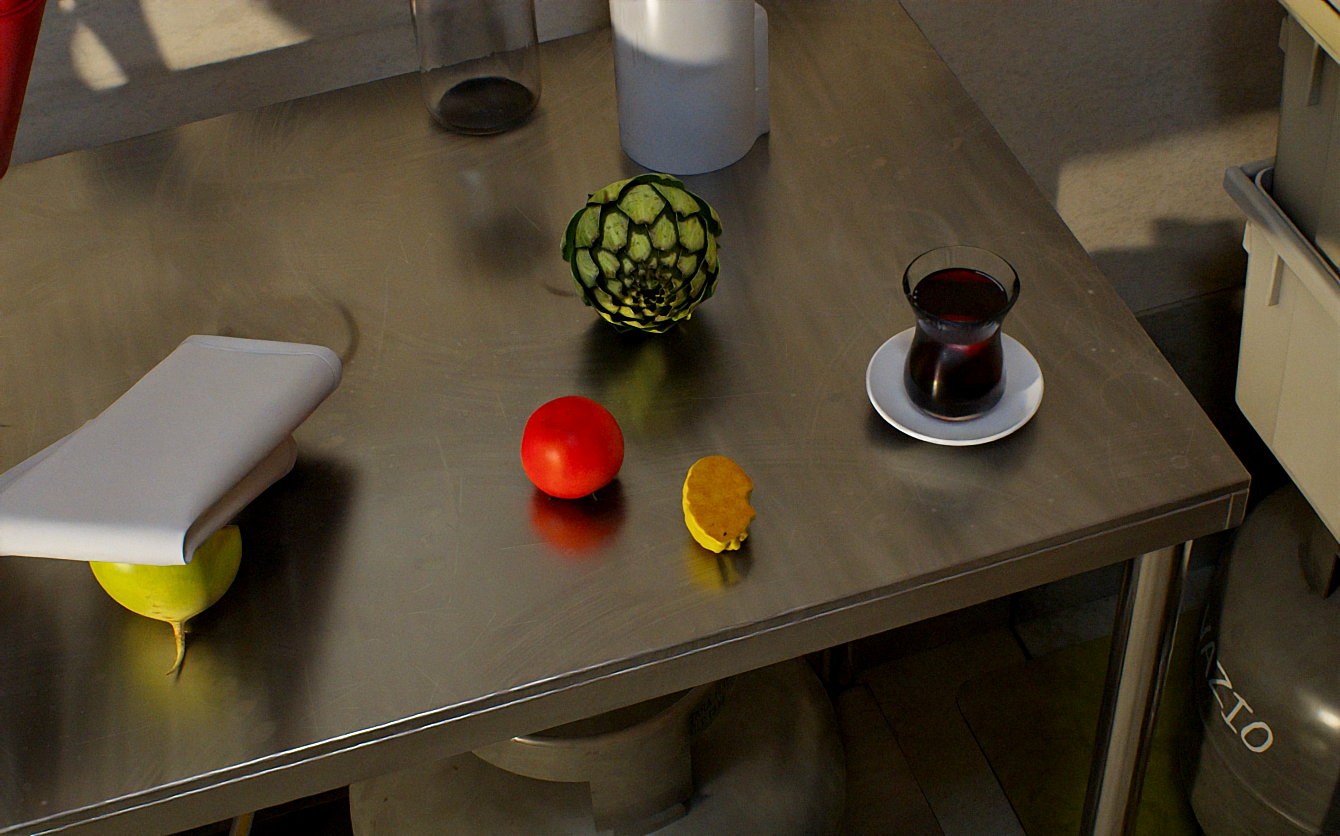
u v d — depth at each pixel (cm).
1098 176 188.9
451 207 135.5
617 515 115.5
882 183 135.3
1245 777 185.6
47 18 145.2
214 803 105.6
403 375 124.3
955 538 113.2
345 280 130.8
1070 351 123.3
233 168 139.6
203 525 102.3
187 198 137.5
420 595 111.9
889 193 134.6
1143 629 124.9
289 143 141.3
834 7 150.0
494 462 118.8
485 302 128.7
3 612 112.2
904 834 190.8
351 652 109.3
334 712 106.5
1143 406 119.8
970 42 173.8
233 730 105.9
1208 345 208.5
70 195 138.4
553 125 141.3
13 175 140.3
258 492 110.9
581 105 142.8
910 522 114.2
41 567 114.5
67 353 127.1
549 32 159.9
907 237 131.3
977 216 132.5
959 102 141.3
